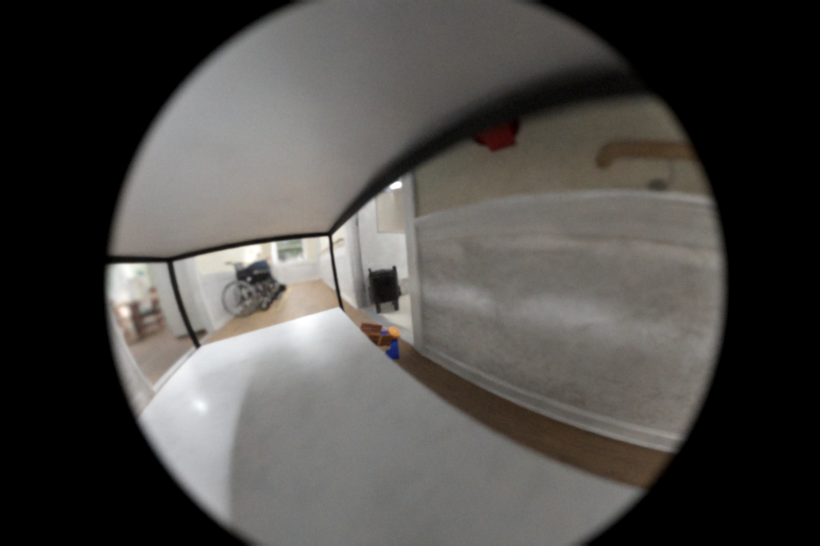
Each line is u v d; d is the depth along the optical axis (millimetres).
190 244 239
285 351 527
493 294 471
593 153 138
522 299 396
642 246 113
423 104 120
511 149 291
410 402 339
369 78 71
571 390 274
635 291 139
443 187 515
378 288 1456
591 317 239
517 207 333
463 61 51
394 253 1932
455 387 585
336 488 107
